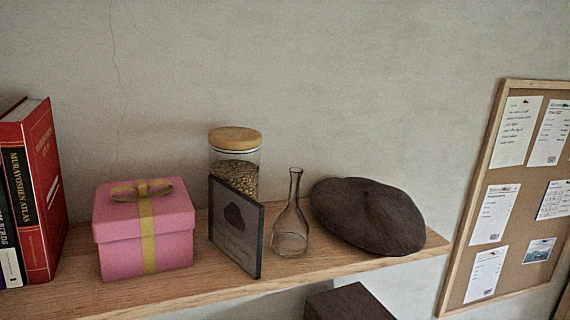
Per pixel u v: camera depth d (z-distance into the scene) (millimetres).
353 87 794
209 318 866
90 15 566
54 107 591
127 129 646
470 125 976
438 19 817
